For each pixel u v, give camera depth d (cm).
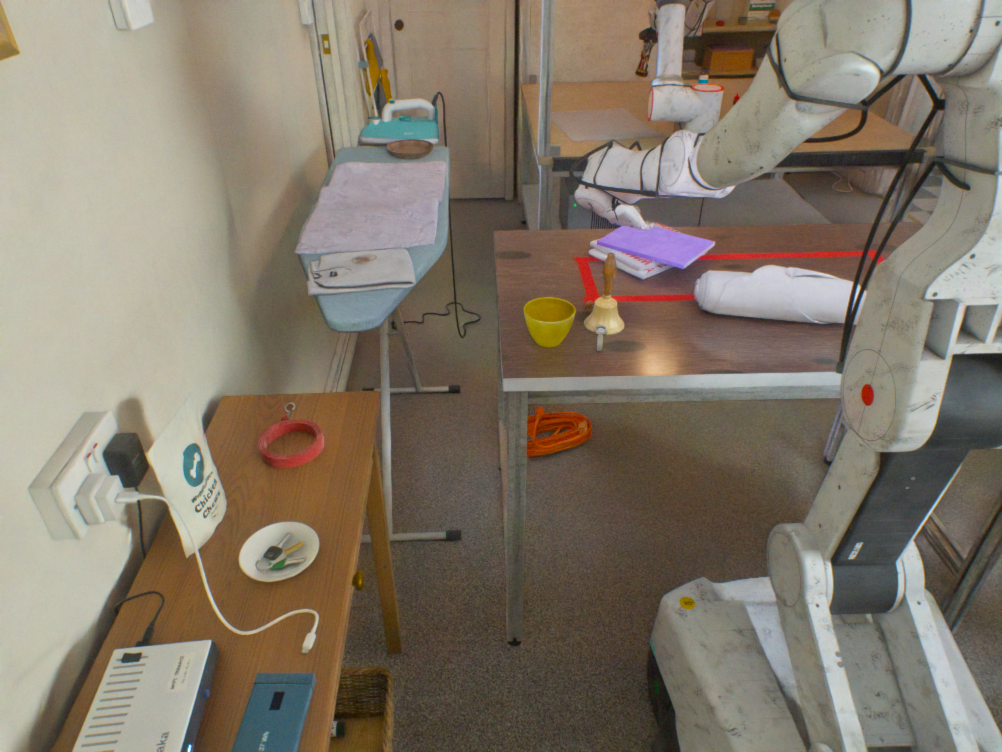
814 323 144.1
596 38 379.3
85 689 84.7
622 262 165.1
